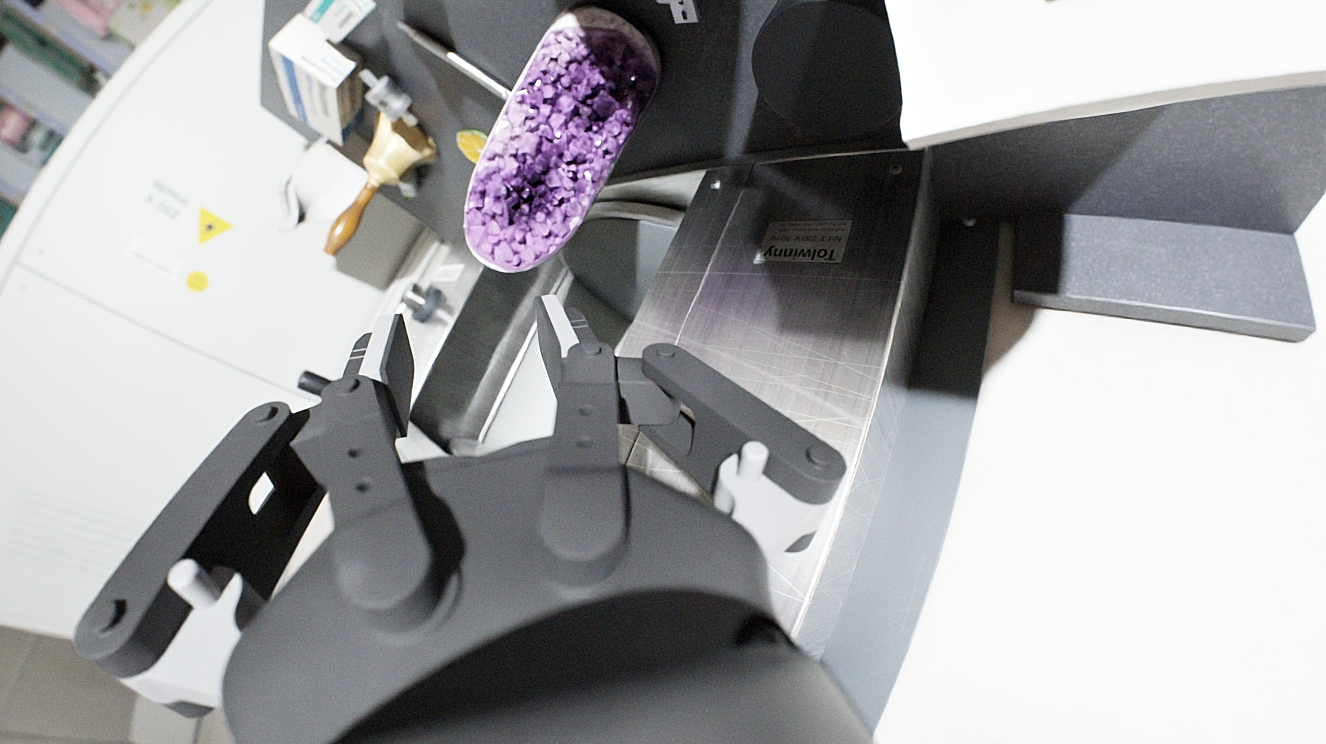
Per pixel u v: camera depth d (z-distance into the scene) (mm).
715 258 240
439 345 405
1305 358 109
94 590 388
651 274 445
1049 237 196
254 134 533
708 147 280
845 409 164
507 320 502
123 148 380
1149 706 104
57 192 319
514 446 78
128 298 429
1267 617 89
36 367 327
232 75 478
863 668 173
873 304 176
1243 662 89
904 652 167
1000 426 190
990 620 157
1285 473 103
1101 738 109
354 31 260
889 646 172
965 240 235
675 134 279
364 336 111
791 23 132
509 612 50
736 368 200
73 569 364
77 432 380
